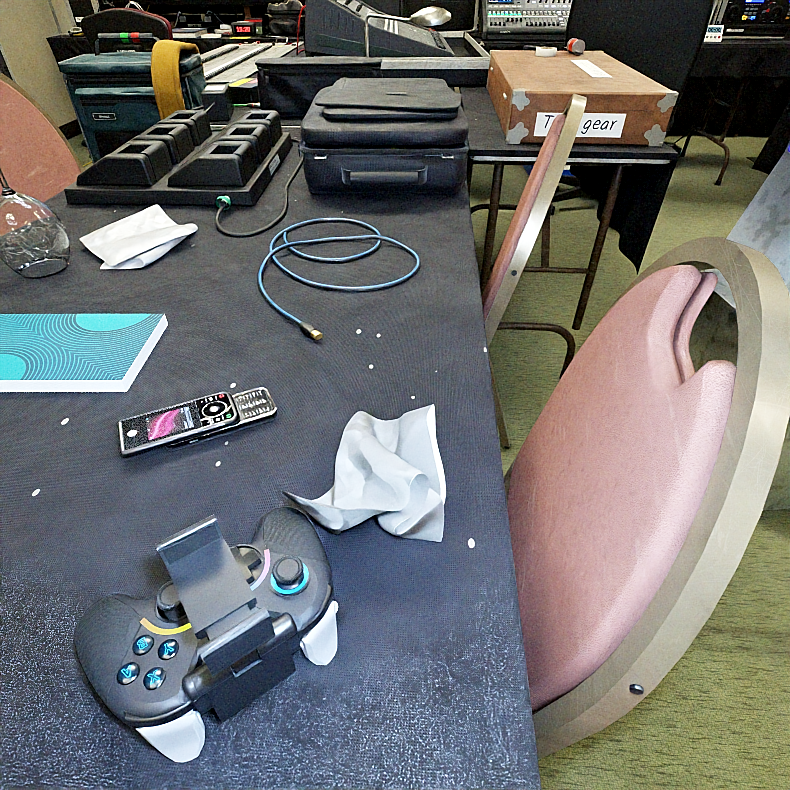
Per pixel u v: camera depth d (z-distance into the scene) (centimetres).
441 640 33.1
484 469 44.1
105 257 73.4
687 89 388.8
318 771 27.8
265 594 30.1
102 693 26.6
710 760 89.8
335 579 36.4
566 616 37.7
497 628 33.6
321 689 30.9
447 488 42.7
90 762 28.1
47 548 38.4
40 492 42.5
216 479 43.5
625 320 47.3
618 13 211.4
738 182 323.2
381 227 84.6
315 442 46.8
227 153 95.6
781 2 272.3
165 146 96.6
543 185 66.8
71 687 31.1
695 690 98.4
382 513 37.9
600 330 53.7
